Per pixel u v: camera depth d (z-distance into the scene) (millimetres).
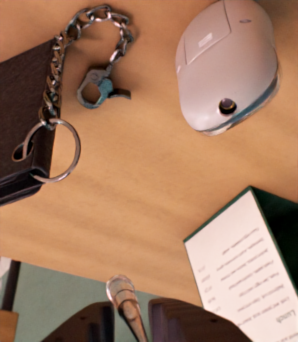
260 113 309
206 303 394
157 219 405
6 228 399
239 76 173
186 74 204
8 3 233
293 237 394
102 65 268
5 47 253
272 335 328
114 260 460
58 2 234
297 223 398
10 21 241
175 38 257
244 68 173
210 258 399
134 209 390
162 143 326
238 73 174
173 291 531
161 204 387
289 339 315
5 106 222
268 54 178
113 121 305
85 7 238
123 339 849
